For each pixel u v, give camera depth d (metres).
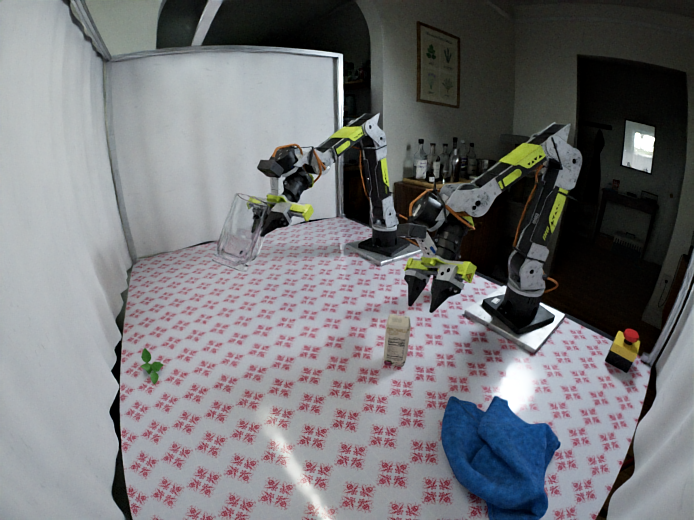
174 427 0.397
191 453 0.358
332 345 0.615
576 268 2.647
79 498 0.161
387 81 1.552
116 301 0.681
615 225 3.135
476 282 0.858
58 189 0.371
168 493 0.286
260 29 2.986
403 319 0.529
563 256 2.944
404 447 0.388
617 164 2.906
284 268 0.959
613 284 2.282
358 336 0.643
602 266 2.669
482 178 0.560
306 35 3.216
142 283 0.849
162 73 0.851
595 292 2.178
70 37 0.354
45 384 0.212
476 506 0.283
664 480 0.123
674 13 0.674
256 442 0.393
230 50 0.943
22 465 0.104
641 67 2.050
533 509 0.235
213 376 0.517
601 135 2.938
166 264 0.986
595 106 2.923
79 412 0.267
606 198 3.004
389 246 1.043
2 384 0.129
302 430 0.419
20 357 0.179
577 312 1.929
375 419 0.440
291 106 1.188
